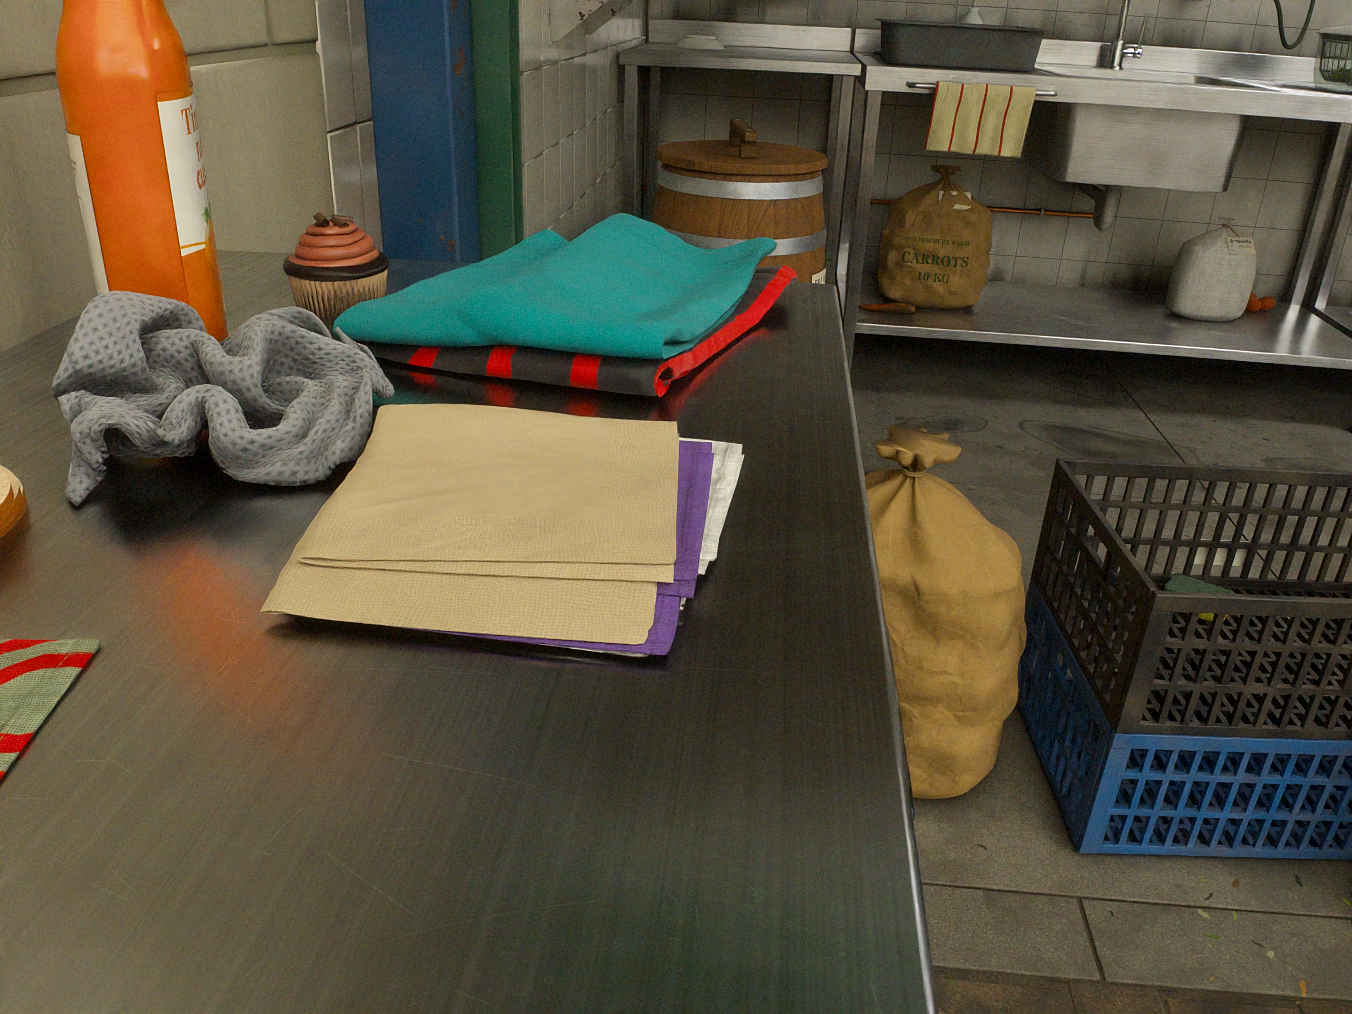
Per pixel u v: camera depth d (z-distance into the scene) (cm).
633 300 63.7
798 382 58.4
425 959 23.3
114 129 48.5
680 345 58.2
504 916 24.5
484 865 25.9
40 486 43.7
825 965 23.5
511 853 26.3
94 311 46.5
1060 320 304.1
